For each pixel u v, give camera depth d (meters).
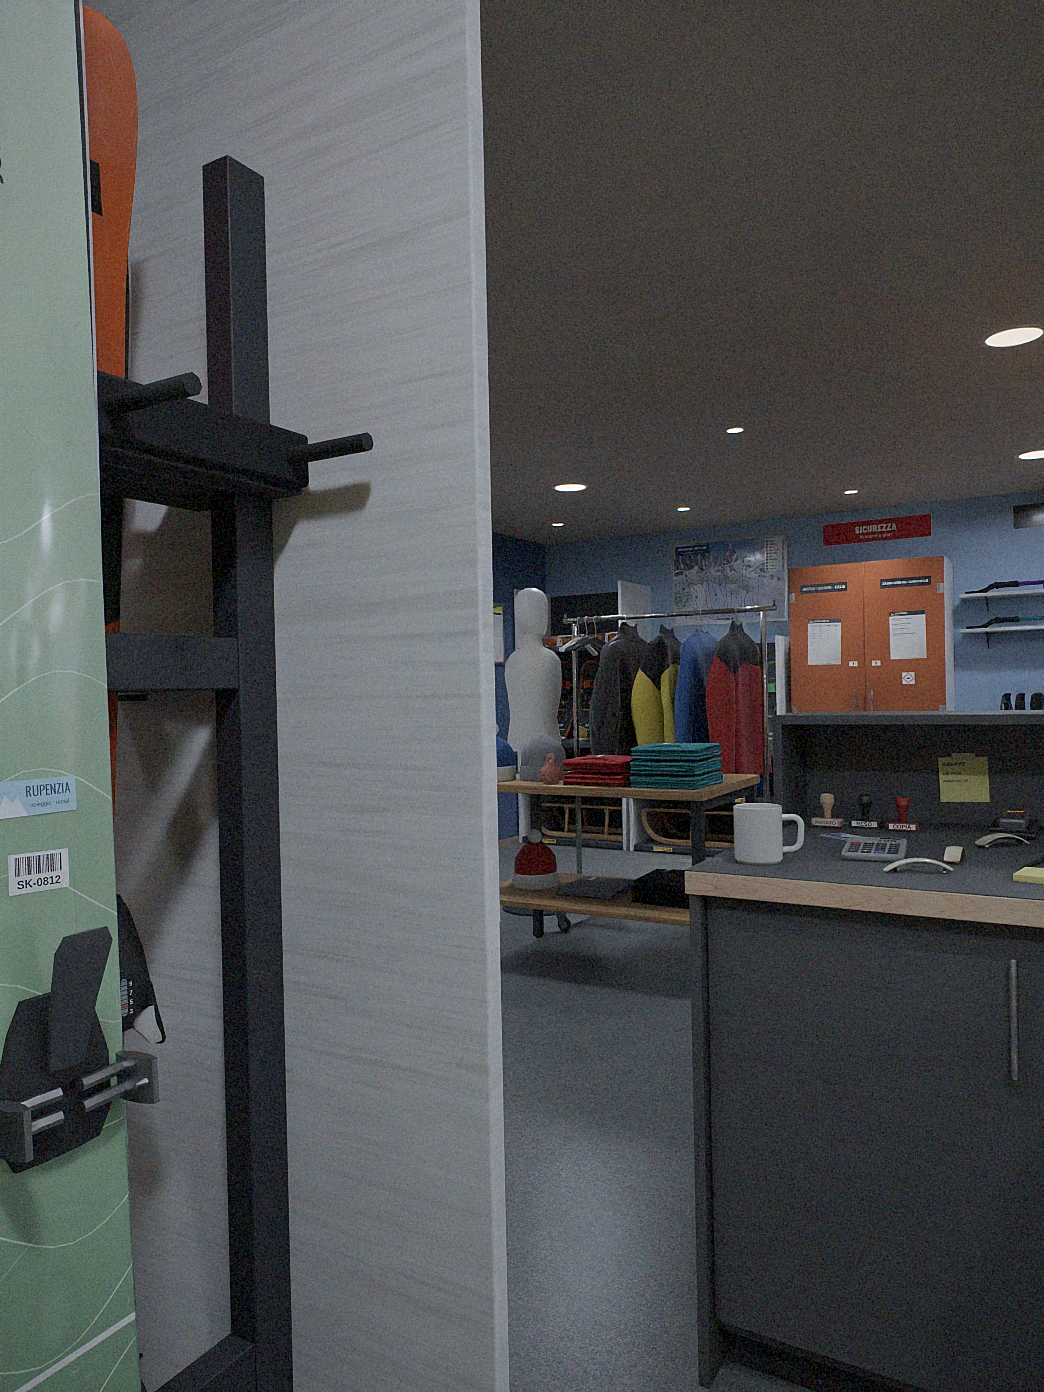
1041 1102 1.348
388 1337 0.740
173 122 0.836
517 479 5.340
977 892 1.365
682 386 3.749
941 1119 1.416
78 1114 0.511
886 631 6.008
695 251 2.588
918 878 1.471
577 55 1.778
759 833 1.602
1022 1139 1.361
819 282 2.805
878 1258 1.466
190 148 0.826
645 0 1.639
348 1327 0.761
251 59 0.786
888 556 6.420
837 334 3.226
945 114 1.987
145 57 0.853
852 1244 1.485
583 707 7.518
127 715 0.884
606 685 4.332
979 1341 1.395
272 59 0.774
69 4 0.573
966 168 2.198
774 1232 1.548
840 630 6.150
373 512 0.731
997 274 2.776
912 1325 1.443
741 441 4.613
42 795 0.514
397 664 0.722
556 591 7.725
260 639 0.768
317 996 0.770
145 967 0.728
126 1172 0.541
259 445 0.709
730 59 1.798
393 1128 0.733
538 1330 1.742
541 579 7.710
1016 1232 1.368
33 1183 0.495
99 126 0.729
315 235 0.755
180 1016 0.855
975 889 1.385
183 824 0.848
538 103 1.921
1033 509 5.971
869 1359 1.476
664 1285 1.865
